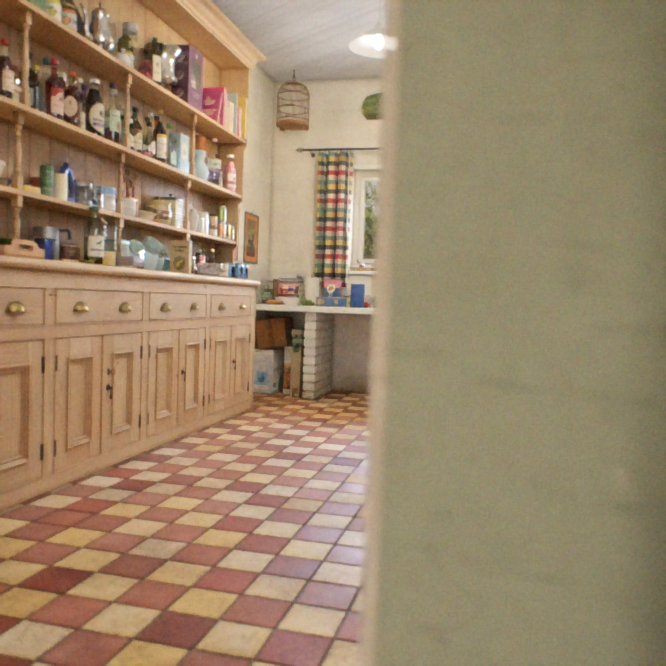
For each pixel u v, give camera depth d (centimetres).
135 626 168.6
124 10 369.0
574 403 50.4
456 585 53.1
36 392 267.2
